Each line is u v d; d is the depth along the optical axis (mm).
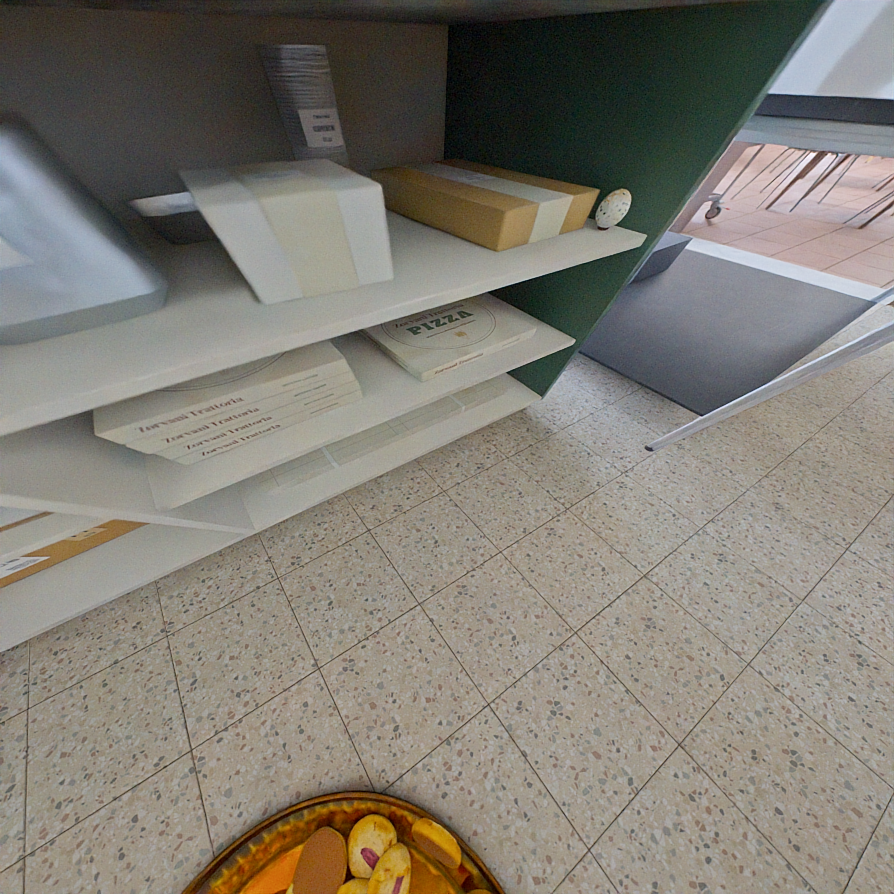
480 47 484
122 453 446
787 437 963
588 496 831
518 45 445
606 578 700
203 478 458
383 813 477
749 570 711
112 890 436
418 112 577
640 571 711
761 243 1985
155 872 446
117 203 484
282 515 678
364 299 337
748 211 2406
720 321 1018
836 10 319
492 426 990
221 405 400
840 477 871
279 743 530
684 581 696
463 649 615
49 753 522
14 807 484
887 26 304
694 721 549
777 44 290
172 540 643
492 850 459
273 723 546
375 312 321
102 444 422
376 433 779
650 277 1224
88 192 243
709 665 599
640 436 965
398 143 603
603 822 476
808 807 486
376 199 280
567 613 655
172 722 547
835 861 453
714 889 437
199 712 555
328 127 404
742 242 1996
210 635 630
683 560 725
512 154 547
